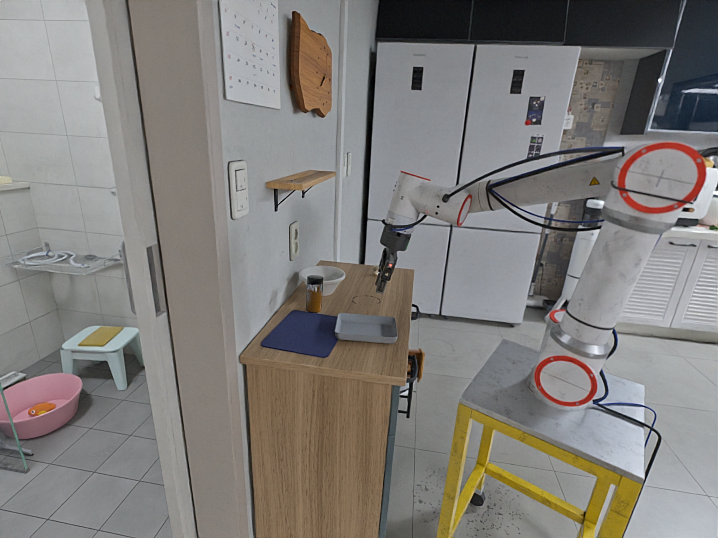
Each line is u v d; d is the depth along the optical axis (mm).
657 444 884
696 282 2647
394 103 2480
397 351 988
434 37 2522
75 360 1957
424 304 2904
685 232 2534
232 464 968
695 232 2525
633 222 660
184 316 843
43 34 1753
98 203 1993
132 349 2125
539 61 2279
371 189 2684
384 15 2571
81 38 1731
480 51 2310
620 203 673
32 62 1804
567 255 3284
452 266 2772
